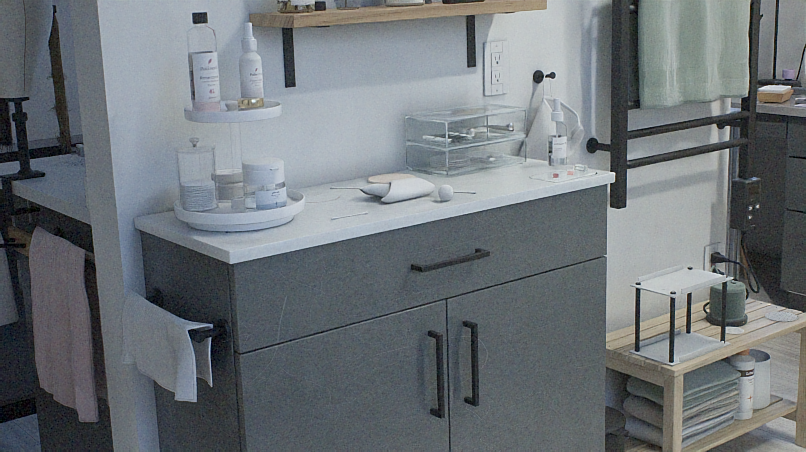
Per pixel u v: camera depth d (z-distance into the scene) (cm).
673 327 257.5
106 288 206.5
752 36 285.8
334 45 219.3
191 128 203.1
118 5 190.9
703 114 294.4
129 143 196.2
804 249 394.9
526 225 213.4
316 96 218.7
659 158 270.8
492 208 207.2
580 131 252.5
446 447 209.9
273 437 184.9
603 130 271.4
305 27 214.6
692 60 269.0
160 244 194.4
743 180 294.0
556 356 224.8
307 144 219.2
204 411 191.8
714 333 279.6
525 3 228.4
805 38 451.7
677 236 296.0
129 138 196.0
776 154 471.2
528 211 213.1
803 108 383.8
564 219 219.7
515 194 208.9
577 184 218.9
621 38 255.3
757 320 288.2
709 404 277.2
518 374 218.8
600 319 231.3
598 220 225.9
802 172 390.4
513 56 249.2
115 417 213.8
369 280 192.0
